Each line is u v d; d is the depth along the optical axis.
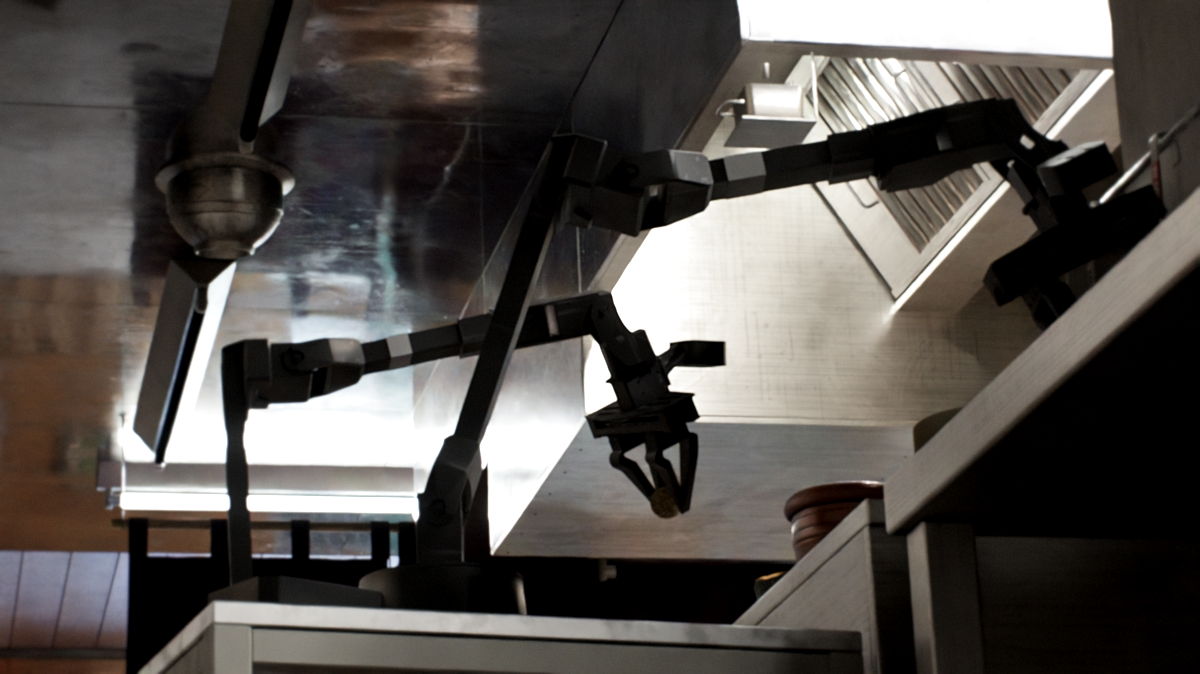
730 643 2.136
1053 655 2.199
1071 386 1.842
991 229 5.381
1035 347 1.876
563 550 6.446
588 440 5.696
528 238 2.395
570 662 2.089
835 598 2.273
